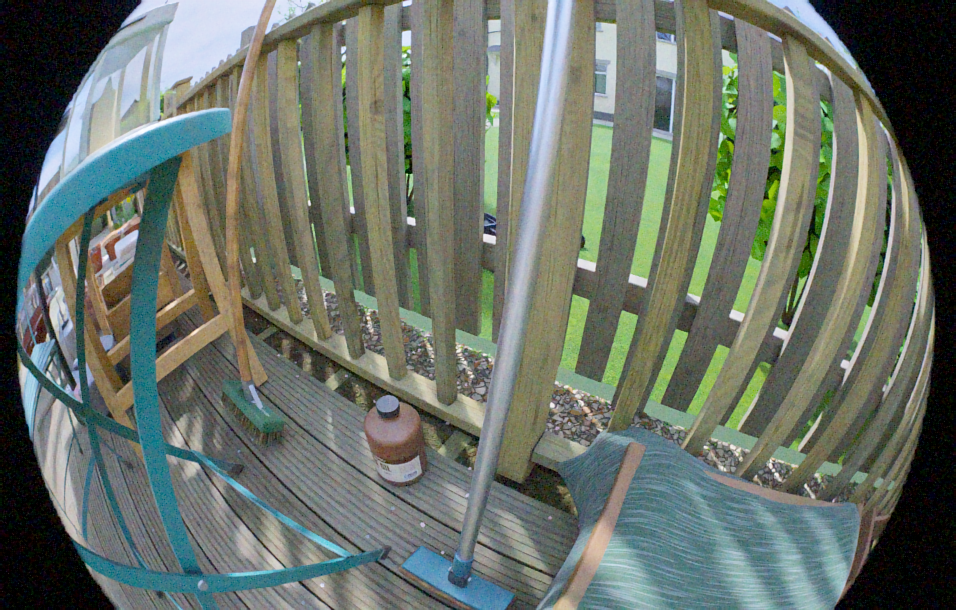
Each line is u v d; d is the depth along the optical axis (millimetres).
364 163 556
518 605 508
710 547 306
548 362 543
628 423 533
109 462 572
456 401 767
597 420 869
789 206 268
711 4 205
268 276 975
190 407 834
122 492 517
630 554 313
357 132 917
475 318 1031
